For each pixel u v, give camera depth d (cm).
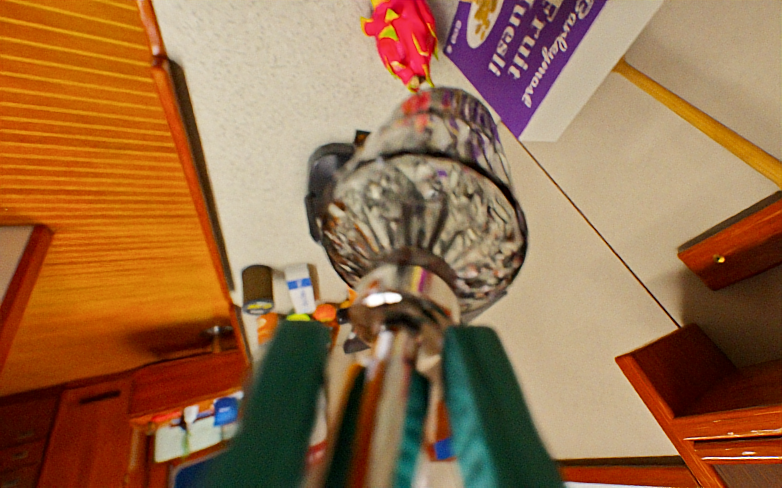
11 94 95.7
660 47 31.1
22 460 234.2
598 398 39.8
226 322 276.2
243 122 42.8
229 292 73.7
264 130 44.8
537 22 28.3
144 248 168.3
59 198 128.8
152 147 123.7
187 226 165.1
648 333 34.0
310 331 5.5
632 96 33.7
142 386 213.3
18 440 239.7
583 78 28.1
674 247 31.3
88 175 124.7
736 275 26.5
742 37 25.9
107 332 226.2
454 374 5.5
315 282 89.9
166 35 32.2
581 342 41.4
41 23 85.1
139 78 103.0
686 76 29.4
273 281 81.6
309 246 73.4
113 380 283.7
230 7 32.0
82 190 129.1
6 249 126.0
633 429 36.2
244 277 70.6
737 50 26.2
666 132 31.2
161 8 30.4
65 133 109.4
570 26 25.4
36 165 115.1
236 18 33.0
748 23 25.6
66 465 240.4
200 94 38.0
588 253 39.6
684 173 30.1
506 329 54.2
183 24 31.9
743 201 26.6
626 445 37.1
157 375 220.2
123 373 289.5
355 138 51.0
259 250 68.3
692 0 28.6
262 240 65.7
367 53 40.4
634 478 35.2
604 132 36.6
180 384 221.7
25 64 91.0
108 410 268.4
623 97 34.5
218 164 47.0
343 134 49.9
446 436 58.5
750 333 26.9
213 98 38.9
